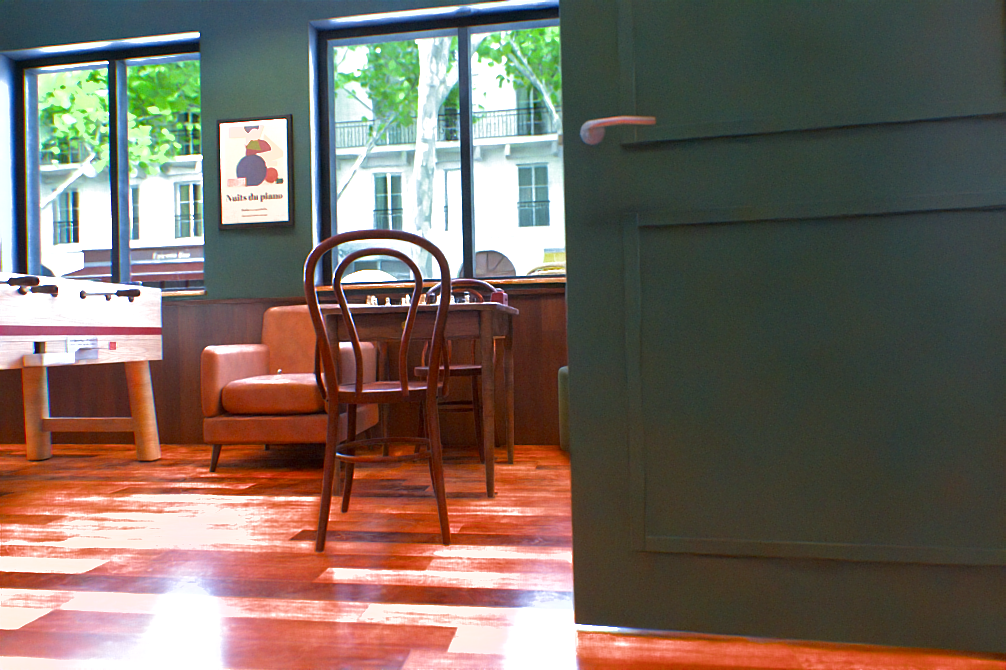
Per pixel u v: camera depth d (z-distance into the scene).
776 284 1.232
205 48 3.826
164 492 2.606
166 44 3.986
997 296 1.158
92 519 2.229
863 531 1.200
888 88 1.194
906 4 1.189
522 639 1.279
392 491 2.533
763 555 1.229
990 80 1.161
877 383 1.196
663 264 1.274
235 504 2.388
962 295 1.169
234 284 3.791
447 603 1.460
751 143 1.242
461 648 1.248
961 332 1.169
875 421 1.197
